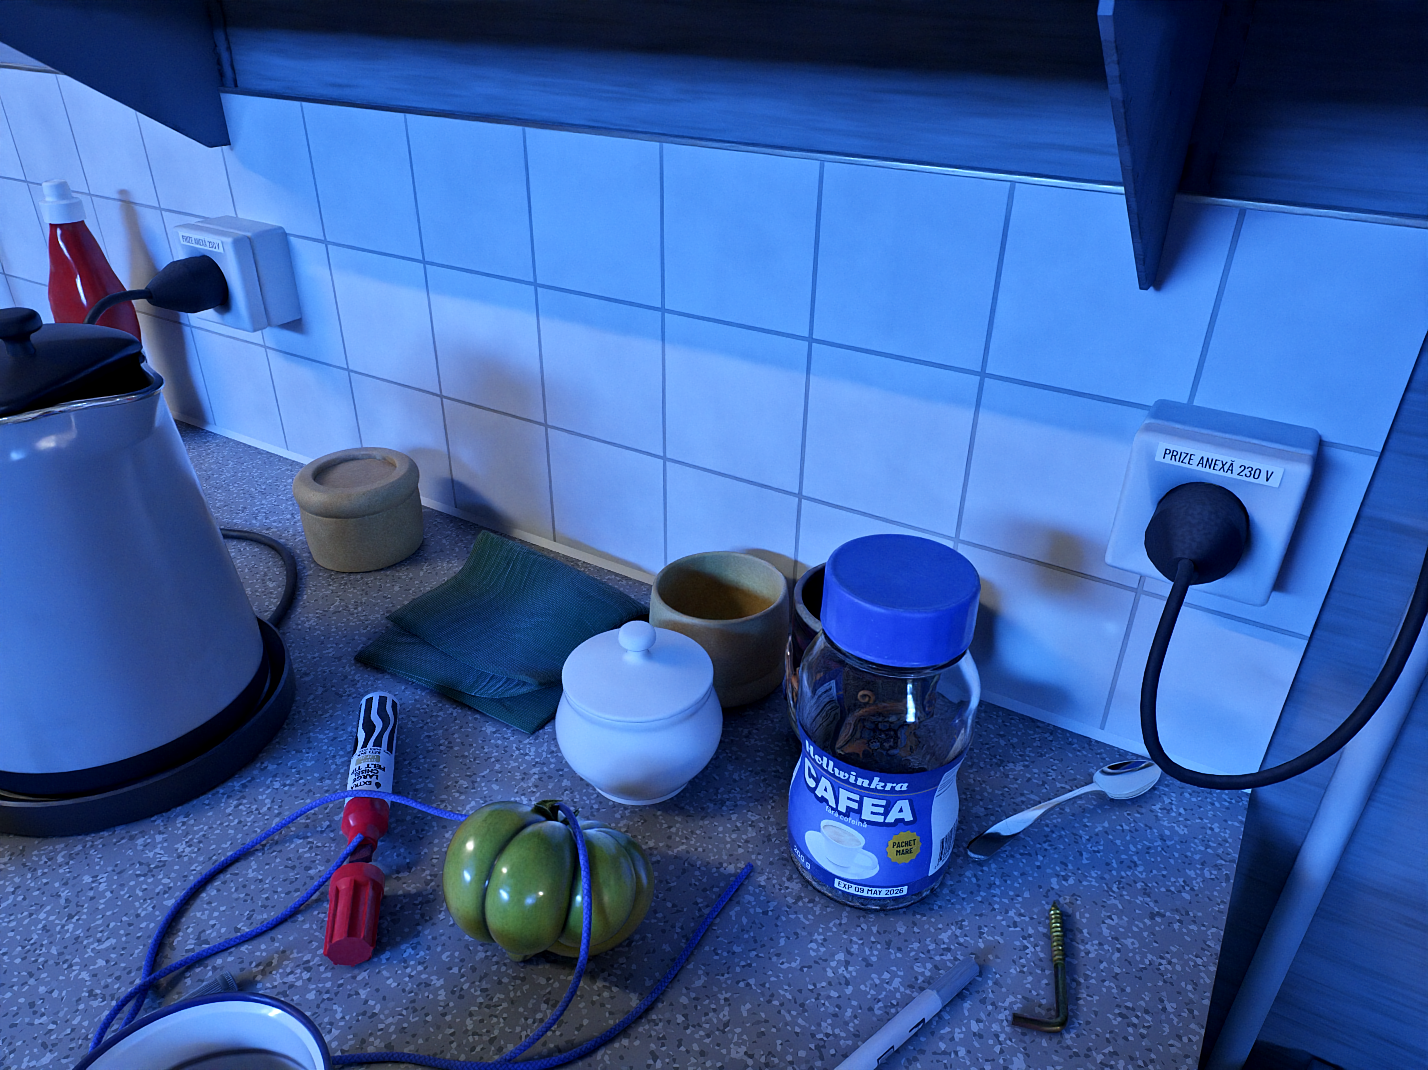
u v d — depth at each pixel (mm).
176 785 516
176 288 725
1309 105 410
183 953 446
